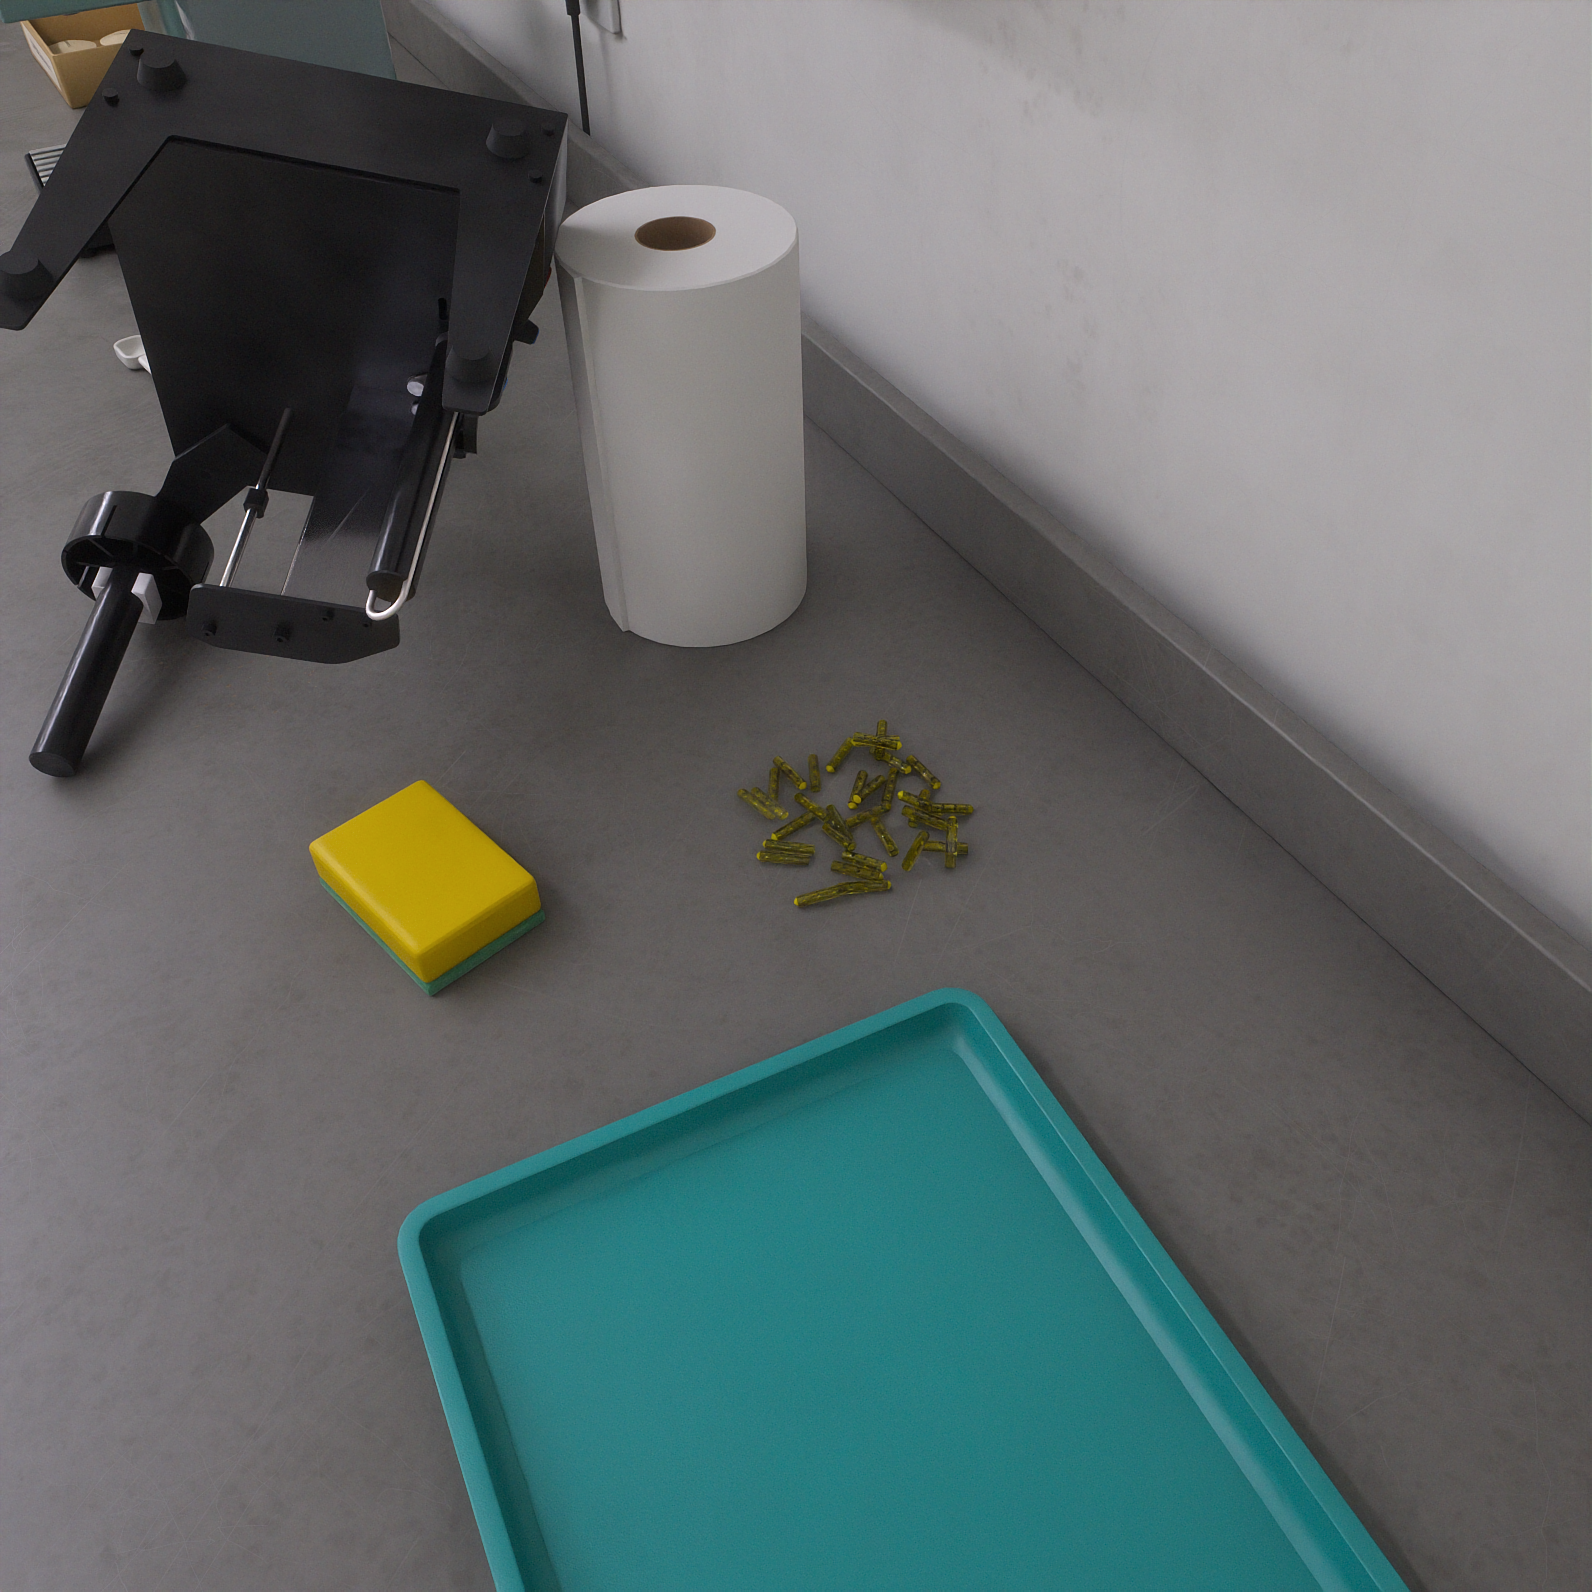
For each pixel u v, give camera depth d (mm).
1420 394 573
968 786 717
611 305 668
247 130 619
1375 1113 576
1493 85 500
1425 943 615
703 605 781
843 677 780
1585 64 469
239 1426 500
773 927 654
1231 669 683
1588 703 554
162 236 650
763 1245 539
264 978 641
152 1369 515
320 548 659
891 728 749
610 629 816
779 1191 555
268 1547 471
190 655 809
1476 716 606
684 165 1125
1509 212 511
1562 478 530
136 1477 488
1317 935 642
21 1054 615
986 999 622
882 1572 458
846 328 982
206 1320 527
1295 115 580
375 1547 470
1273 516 672
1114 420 754
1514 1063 592
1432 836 602
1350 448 615
